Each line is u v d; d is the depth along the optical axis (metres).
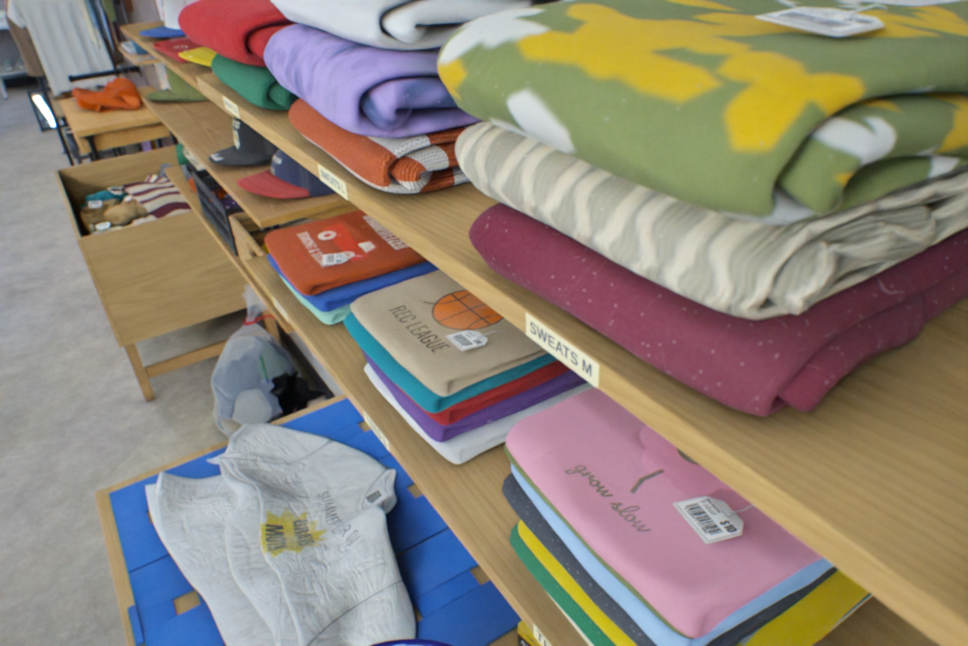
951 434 0.349
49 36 4.234
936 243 0.399
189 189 2.269
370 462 1.398
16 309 3.608
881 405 0.370
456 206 0.628
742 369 0.346
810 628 0.557
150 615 1.134
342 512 1.293
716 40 0.328
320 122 0.727
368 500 1.312
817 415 0.366
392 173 0.637
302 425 1.520
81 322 3.462
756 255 0.312
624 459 0.596
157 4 3.166
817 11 0.331
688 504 0.542
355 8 0.576
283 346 3.189
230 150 1.688
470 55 0.420
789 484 0.326
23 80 8.177
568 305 0.429
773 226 0.318
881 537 0.298
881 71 0.277
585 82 0.343
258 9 0.882
